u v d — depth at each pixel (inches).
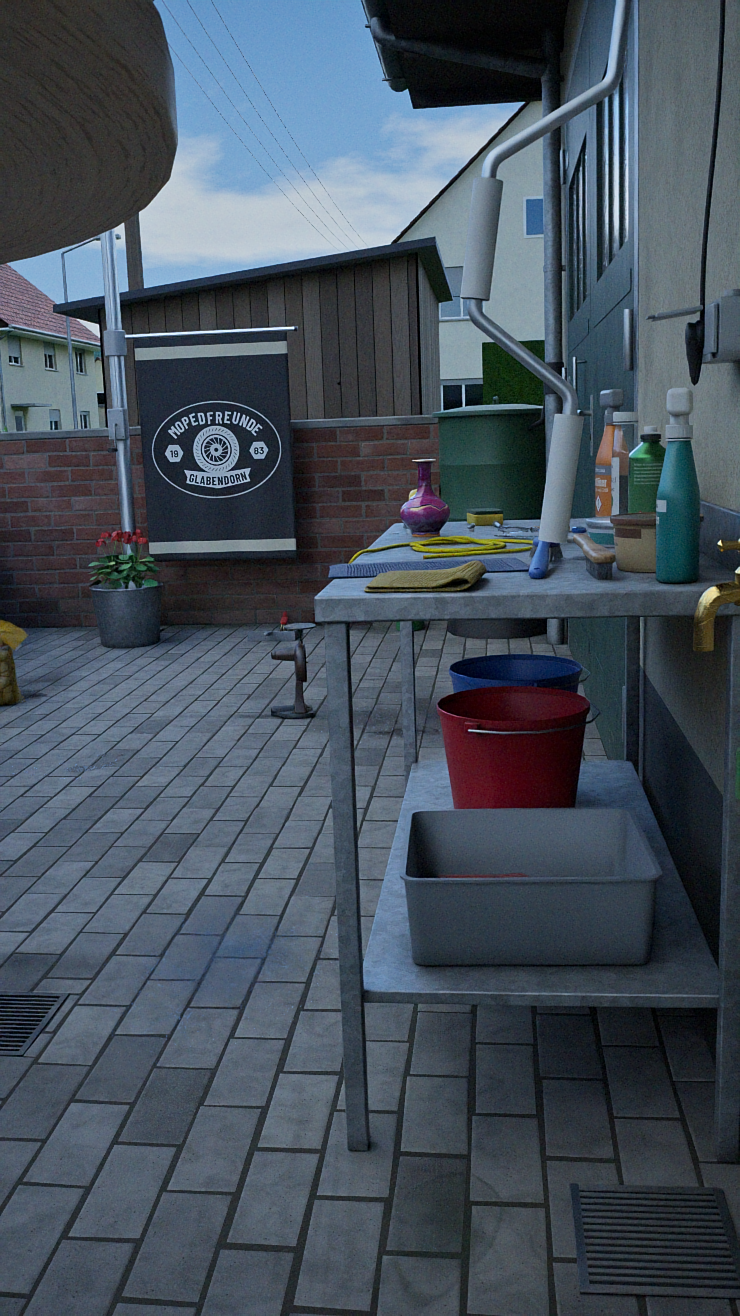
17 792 133.39
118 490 247.39
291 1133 65.78
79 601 253.09
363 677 190.65
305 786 132.04
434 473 239.50
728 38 61.73
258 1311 52.26
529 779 78.51
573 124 174.41
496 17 186.87
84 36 8.39
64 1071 73.13
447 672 192.07
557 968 64.41
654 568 61.95
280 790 130.79
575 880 62.95
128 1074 72.66
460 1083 70.25
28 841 116.61
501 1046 74.44
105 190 13.31
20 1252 56.58
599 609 56.22
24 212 14.36
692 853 78.31
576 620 186.12
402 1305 52.25
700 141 70.69
